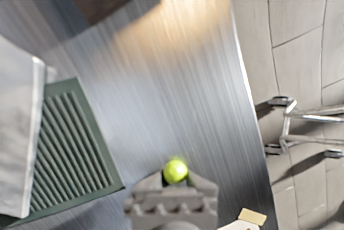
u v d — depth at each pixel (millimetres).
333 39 967
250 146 243
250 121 228
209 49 187
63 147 201
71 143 199
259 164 256
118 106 196
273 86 1019
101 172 220
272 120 1107
